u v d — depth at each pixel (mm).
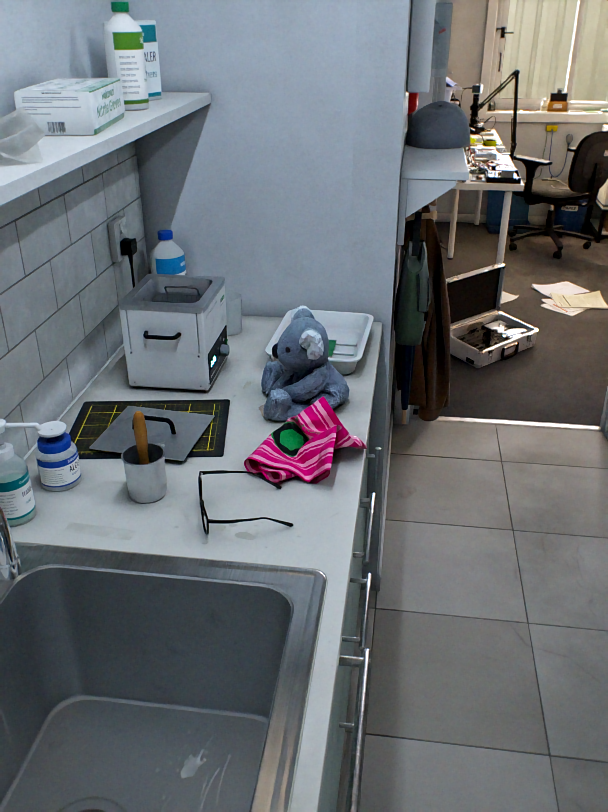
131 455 1269
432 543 2586
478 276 3958
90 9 1548
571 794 1771
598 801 1755
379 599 2346
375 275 1897
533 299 4669
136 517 1221
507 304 4595
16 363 1328
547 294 4743
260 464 1320
